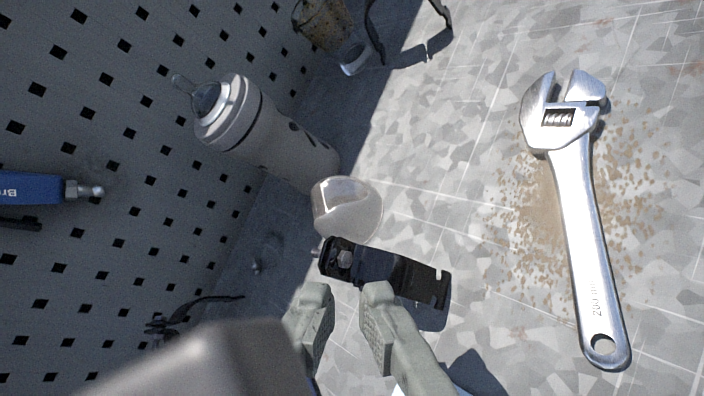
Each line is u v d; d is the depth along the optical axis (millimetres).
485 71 310
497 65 304
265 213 443
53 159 308
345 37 382
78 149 319
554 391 199
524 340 218
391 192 327
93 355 368
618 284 199
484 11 336
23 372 328
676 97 214
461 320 246
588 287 200
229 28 392
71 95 307
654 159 209
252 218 457
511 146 269
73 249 334
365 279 221
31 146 296
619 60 242
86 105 316
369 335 171
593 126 226
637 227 203
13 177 274
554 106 244
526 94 260
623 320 192
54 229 320
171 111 368
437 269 271
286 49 449
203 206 417
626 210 209
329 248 213
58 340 342
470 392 226
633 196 209
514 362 217
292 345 53
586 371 194
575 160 227
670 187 200
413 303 273
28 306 319
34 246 312
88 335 360
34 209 306
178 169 387
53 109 300
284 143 322
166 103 363
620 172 218
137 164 356
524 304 225
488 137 284
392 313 169
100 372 377
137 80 340
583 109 231
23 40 278
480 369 227
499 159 271
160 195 379
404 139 341
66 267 333
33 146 297
